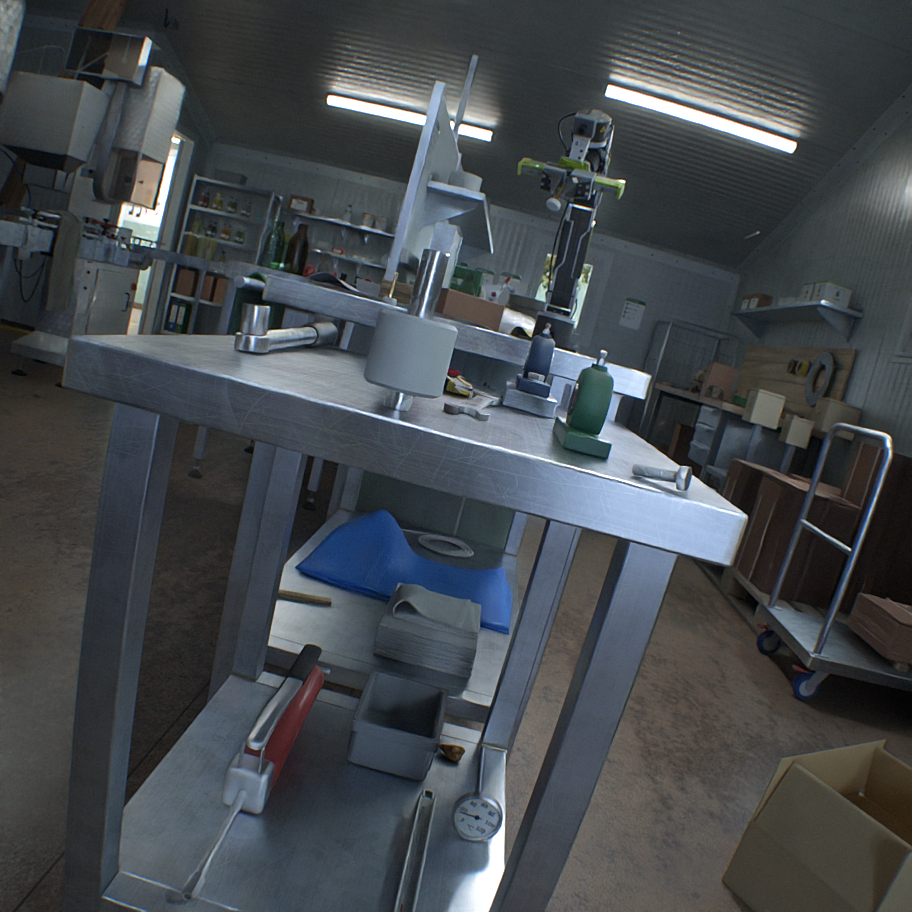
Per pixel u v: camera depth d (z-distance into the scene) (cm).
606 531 50.4
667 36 439.2
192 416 50.7
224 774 86.9
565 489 50.1
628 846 140.5
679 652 259.6
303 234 750.2
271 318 125.7
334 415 50.1
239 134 710.8
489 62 514.8
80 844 61.6
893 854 109.1
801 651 240.1
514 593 184.4
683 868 136.6
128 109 448.3
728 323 735.1
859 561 314.3
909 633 238.6
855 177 491.8
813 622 273.7
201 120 695.3
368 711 110.6
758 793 172.2
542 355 86.5
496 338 109.5
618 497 49.9
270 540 106.6
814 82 436.9
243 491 314.8
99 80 443.8
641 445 80.4
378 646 131.6
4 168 587.3
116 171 490.6
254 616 108.9
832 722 227.1
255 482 118.6
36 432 314.0
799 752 200.0
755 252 677.0
